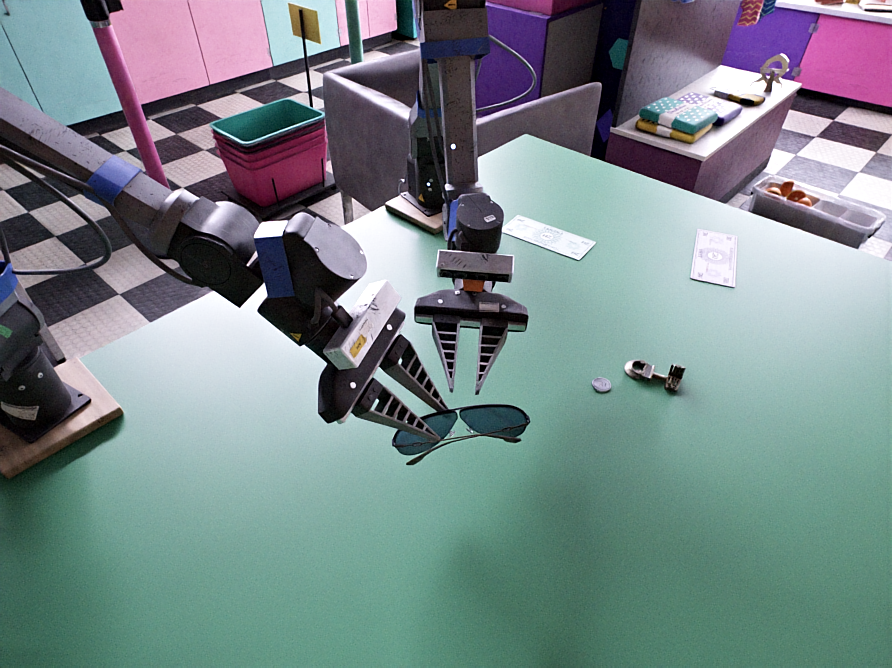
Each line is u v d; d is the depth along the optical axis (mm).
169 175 3030
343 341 497
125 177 483
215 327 858
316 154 2756
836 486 658
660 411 738
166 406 747
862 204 2785
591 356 811
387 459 685
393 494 651
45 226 2668
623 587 574
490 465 678
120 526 624
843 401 750
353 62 2850
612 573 584
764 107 2581
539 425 722
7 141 455
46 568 592
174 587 576
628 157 2460
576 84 2723
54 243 2566
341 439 707
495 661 525
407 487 657
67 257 2488
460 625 548
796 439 706
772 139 2893
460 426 721
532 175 1203
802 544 607
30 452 679
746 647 535
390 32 4629
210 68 3655
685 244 1014
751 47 3794
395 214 1092
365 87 1968
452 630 545
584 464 679
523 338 839
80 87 3196
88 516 633
